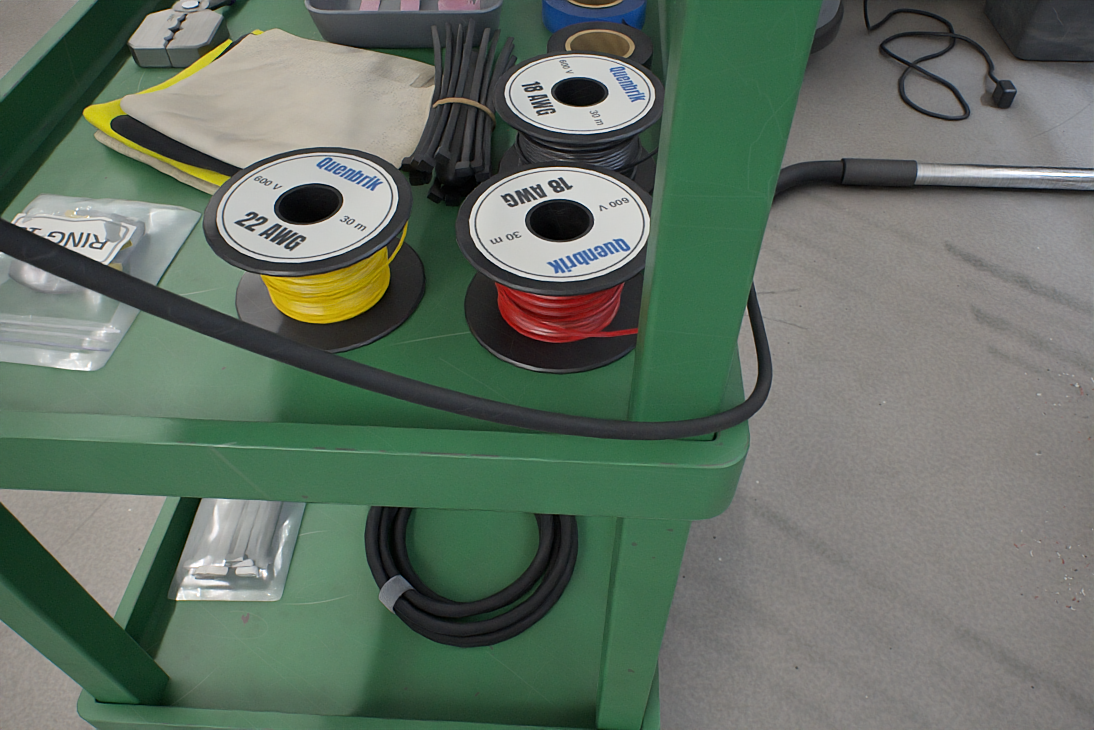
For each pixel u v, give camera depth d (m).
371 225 0.342
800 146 1.344
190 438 0.293
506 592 0.614
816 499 0.889
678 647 0.778
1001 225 1.208
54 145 0.467
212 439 0.292
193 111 0.450
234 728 0.543
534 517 0.684
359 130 0.456
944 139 1.359
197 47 0.516
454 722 0.545
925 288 1.116
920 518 0.874
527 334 0.363
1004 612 0.804
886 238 1.187
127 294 0.167
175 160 0.436
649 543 0.354
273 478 0.306
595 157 0.408
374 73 0.497
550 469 0.292
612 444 0.292
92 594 0.812
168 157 0.435
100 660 0.506
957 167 1.243
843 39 1.590
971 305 1.094
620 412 0.339
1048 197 1.254
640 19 0.556
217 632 0.617
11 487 0.320
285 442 0.292
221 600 0.634
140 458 0.300
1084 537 0.860
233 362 0.357
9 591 0.426
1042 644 0.782
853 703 0.744
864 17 1.552
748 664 0.768
